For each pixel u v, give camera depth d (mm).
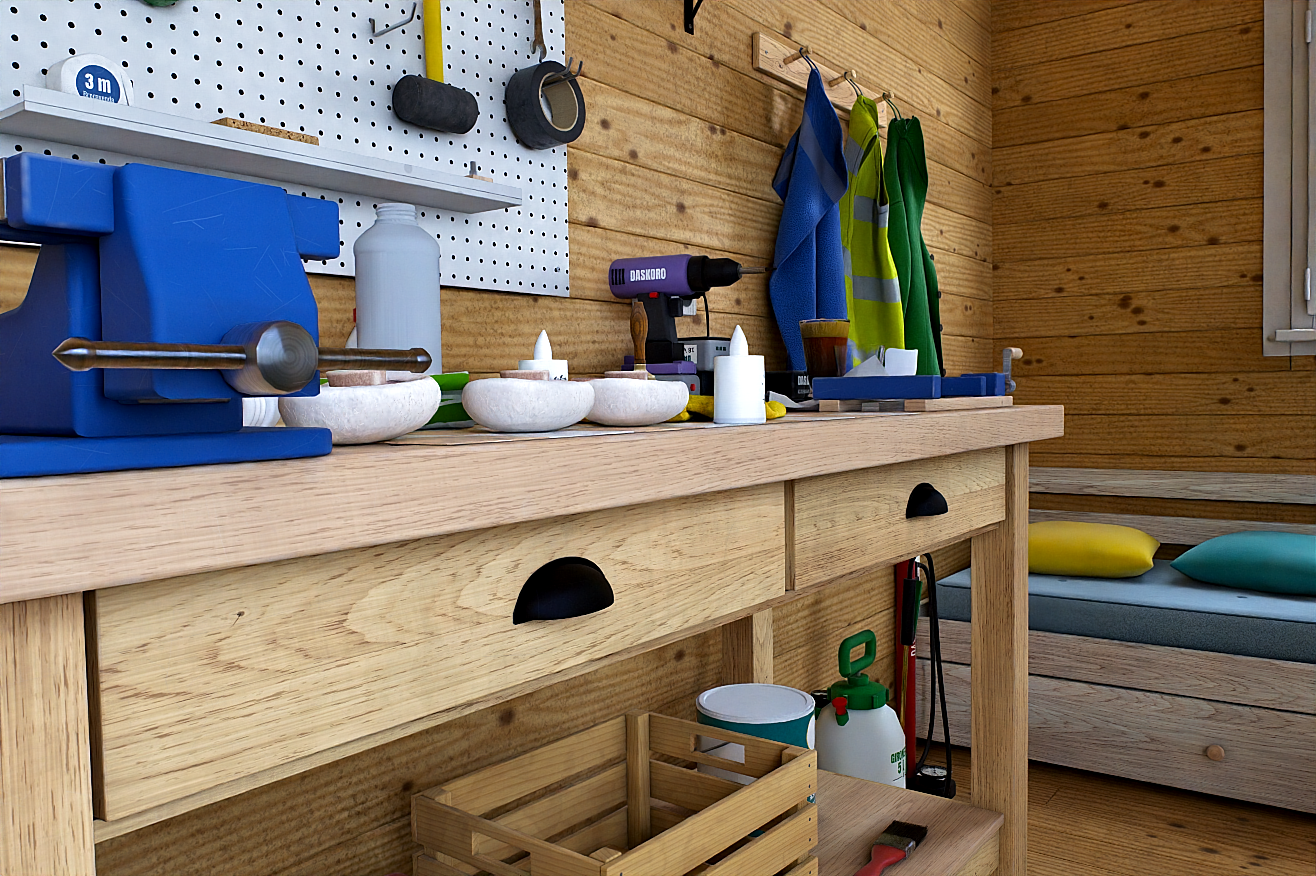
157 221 409
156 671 506
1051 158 3059
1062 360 3067
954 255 2918
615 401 809
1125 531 2661
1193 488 2834
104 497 430
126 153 1017
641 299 1541
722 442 815
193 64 1077
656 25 1768
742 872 1160
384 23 1275
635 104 1724
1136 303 2937
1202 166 2820
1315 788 2072
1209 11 2791
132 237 402
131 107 929
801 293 2023
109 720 487
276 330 402
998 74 3141
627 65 1705
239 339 404
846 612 2391
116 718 490
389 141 1285
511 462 625
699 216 1882
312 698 578
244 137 1020
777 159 2107
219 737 533
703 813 1102
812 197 2018
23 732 447
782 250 2005
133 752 497
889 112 2549
